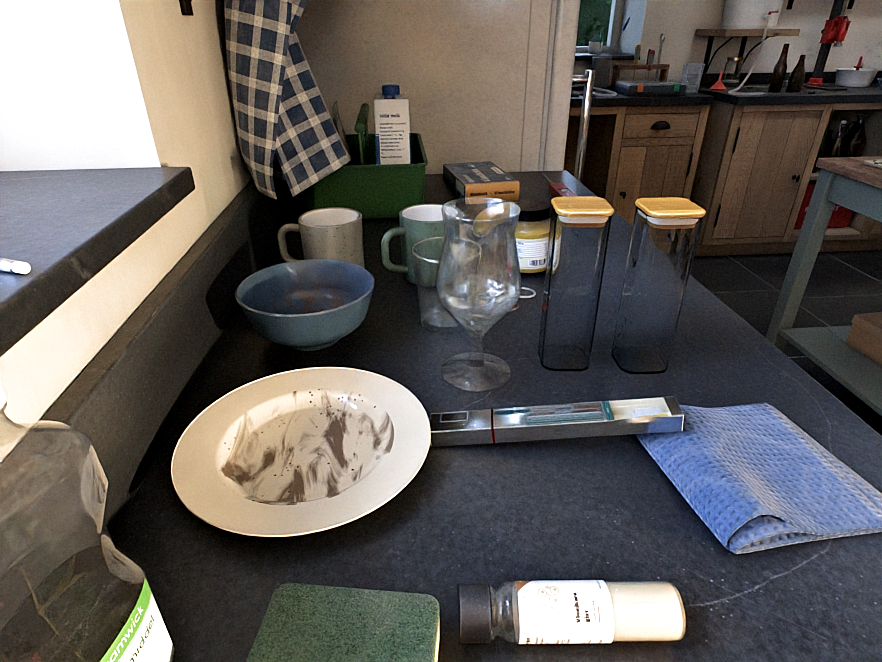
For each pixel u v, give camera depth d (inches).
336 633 11.49
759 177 118.22
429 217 30.37
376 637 11.40
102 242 14.57
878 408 68.19
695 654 12.31
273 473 17.08
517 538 15.11
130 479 16.25
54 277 12.49
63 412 13.72
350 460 17.56
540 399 20.63
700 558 14.50
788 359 22.90
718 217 122.02
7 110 19.81
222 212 28.12
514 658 12.27
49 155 20.65
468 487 16.77
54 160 20.75
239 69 28.80
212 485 16.03
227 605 13.44
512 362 22.87
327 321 21.77
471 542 15.00
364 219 39.22
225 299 25.75
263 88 28.38
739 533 14.54
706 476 15.88
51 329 14.16
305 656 11.08
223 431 18.19
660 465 17.14
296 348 23.83
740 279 117.15
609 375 21.98
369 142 47.52
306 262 26.04
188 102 24.35
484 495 16.48
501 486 16.79
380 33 46.44
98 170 20.62
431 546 14.90
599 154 123.14
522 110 50.32
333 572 14.22
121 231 15.60
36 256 13.02
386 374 22.17
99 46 19.06
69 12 18.51
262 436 18.61
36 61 19.13
